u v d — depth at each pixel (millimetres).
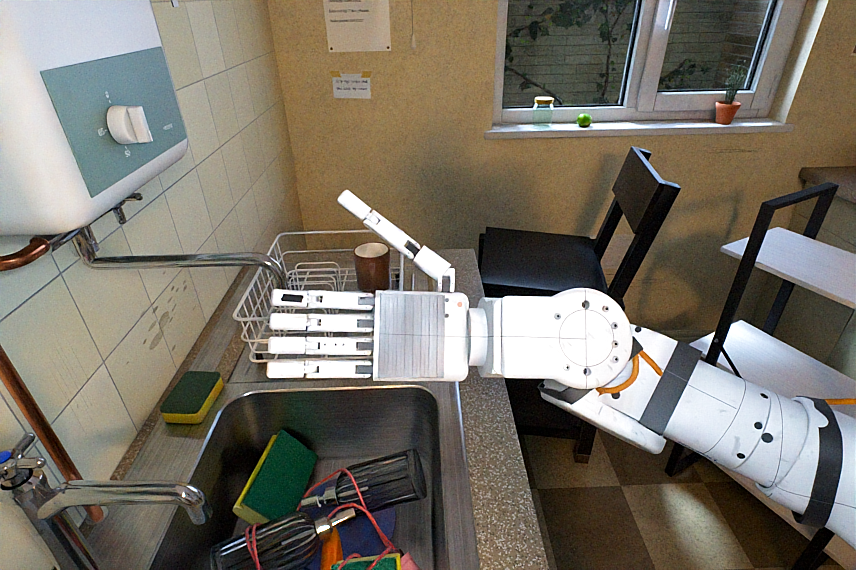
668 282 2140
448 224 1957
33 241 474
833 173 1808
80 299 657
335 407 876
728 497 1663
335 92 1678
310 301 414
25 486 459
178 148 562
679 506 1636
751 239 1259
